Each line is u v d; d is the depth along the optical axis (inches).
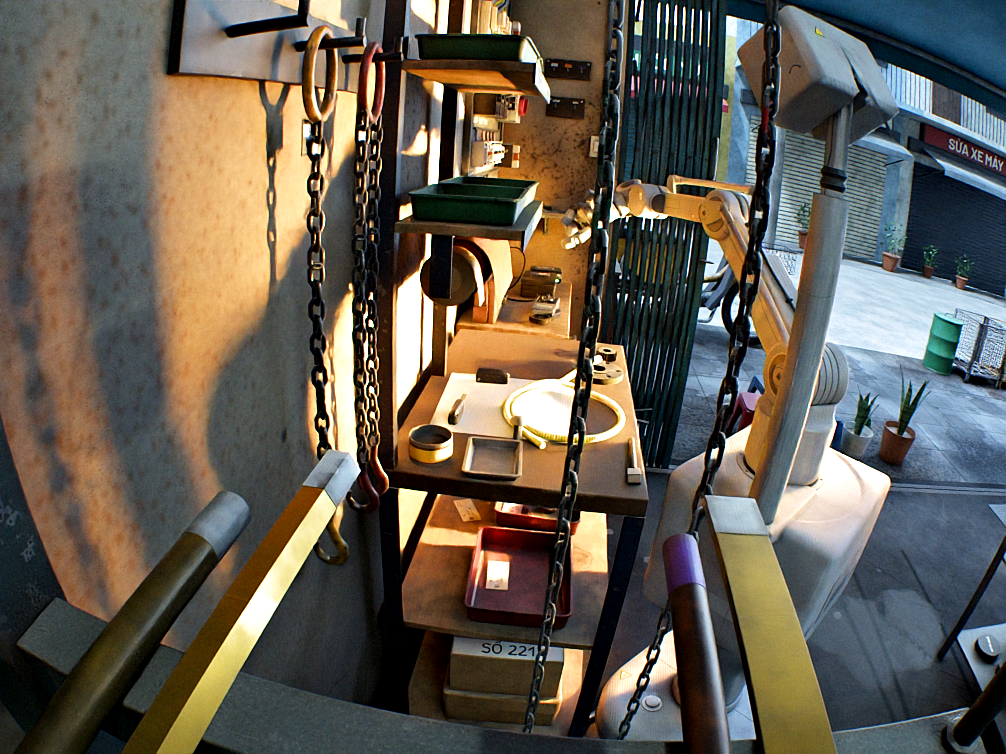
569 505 20.41
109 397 13.65
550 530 54.61
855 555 36.04
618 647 66.07
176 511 17.36
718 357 162.58
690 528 20.15
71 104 9.95
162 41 12.55
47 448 11.22
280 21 14.69
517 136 82.98
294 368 26.14
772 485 30.90
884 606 69.31
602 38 75.10
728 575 9.66
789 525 32.36
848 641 63.95
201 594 18.94
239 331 20.74
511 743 6.73
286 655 26.87
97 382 13.08
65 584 11.70
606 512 36.86
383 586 45.95
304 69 18.85
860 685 56.50
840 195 24.64
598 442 42.68
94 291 12.51
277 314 23.75
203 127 15.91
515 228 31.36
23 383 10.25
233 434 21.06
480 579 48.55
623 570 38.52
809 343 27.51
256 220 20.70
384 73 25.47
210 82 15.56
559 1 73.53
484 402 47.59
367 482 32.01
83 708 5.33
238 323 20.58
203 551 8.73
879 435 121.65
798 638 8.10
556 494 36.80
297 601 28.28
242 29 14.86
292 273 24.63
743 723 43.66
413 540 56.13
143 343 15.00
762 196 15.62
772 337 37.39
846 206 24.58
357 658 39.63
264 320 22.65
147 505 15.70
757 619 8.59
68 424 12.00
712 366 155.49
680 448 112.64
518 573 49.52
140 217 13.89
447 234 31.41
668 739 42.83
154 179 14.13
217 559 9.04
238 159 18.50
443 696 48.68
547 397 49.15
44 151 9.55
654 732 43.65
